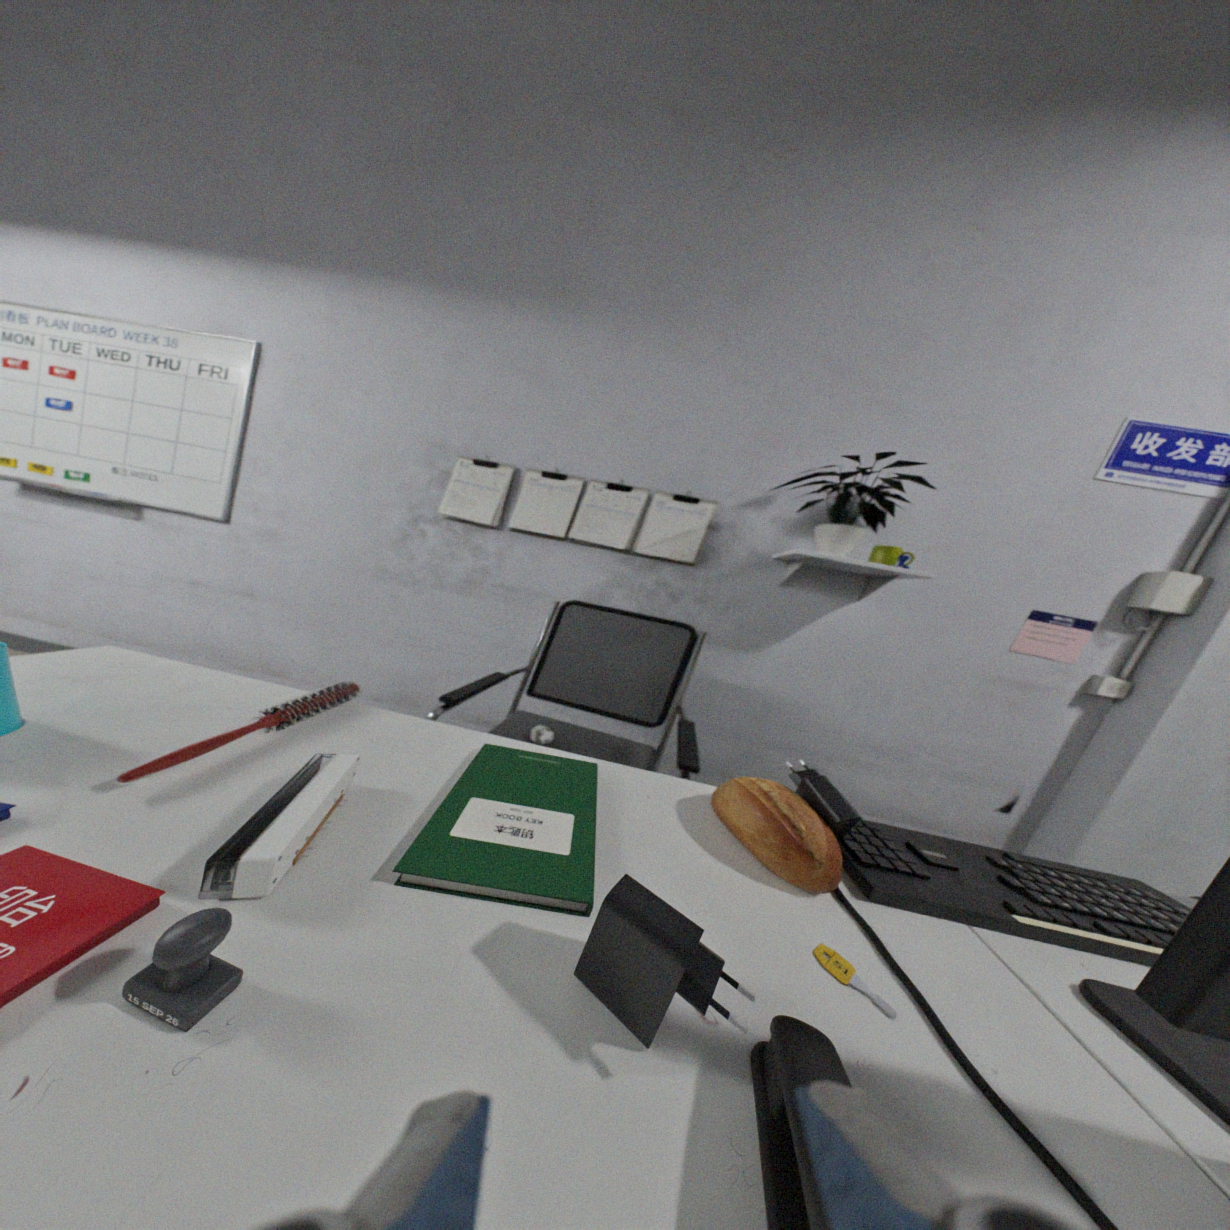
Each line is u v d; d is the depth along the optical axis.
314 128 1.248
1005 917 0.344
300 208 1.285
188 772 0.345
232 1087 0.163
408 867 0.275
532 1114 0.173
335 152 1.251
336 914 0.245
